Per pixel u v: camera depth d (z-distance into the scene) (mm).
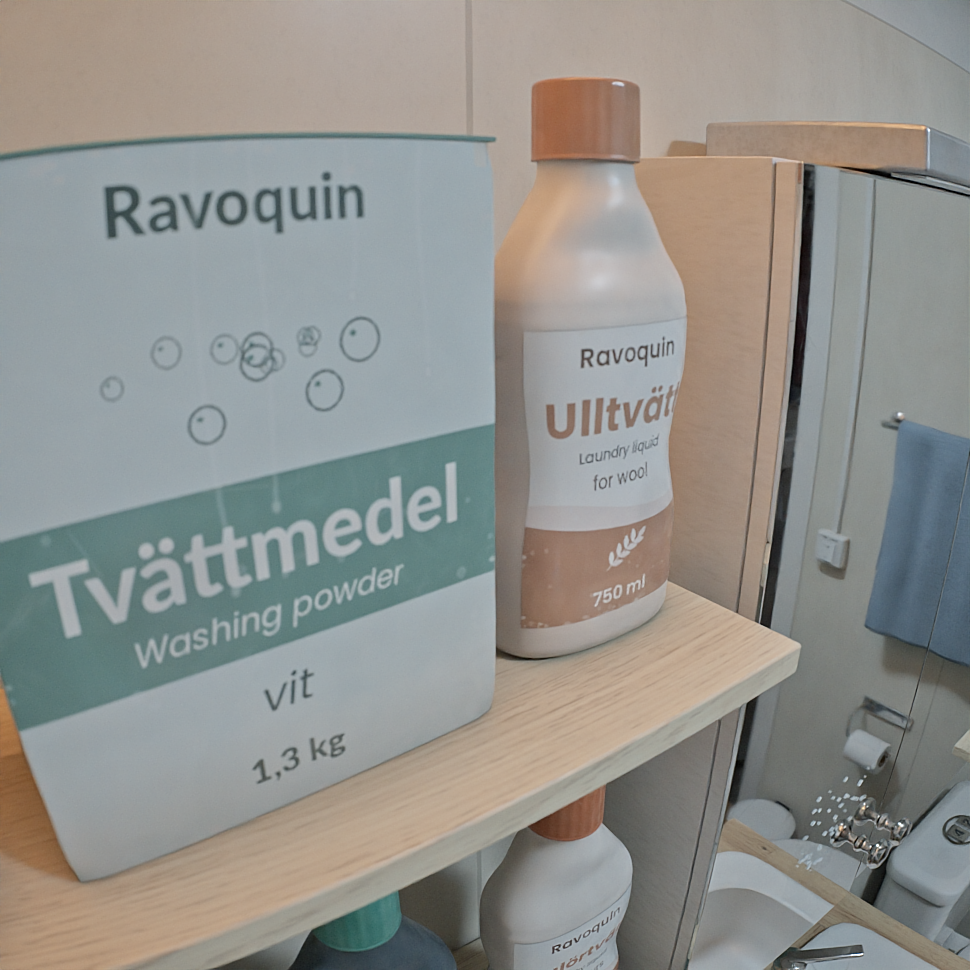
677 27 490
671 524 412
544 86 321
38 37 284
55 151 182
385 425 274
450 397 288
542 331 329
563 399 341
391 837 277
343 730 299
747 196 399
